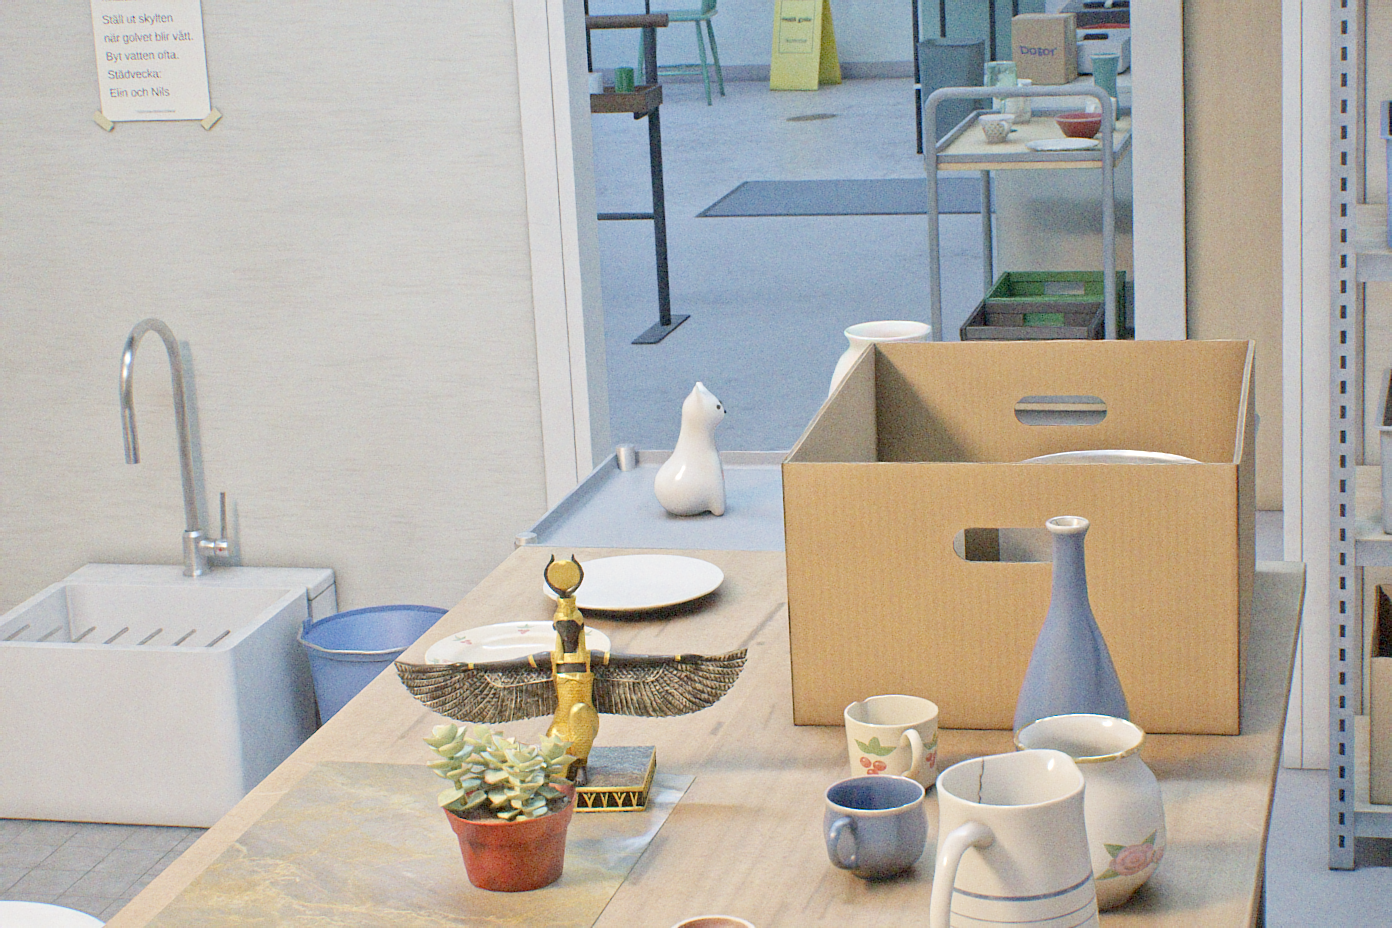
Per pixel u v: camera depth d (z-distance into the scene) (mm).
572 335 4942
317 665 4894
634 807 2306
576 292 4921
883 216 10621
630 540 3292
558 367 4964
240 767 4789
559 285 4925
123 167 5087
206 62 4997
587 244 4950
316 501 5159
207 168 5047
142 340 5164
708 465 3352
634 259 10003
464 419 5046
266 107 4990
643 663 2330
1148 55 6121
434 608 5075
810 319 8795
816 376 7999
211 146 5035
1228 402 2835
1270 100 6169
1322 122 4535
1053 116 7080
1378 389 4631
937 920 1804
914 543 2424
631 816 2298
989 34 11980
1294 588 2807
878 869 2124
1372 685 4324
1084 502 2383
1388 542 4234
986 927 1844
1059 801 1832
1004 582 2417
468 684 2344
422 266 4993
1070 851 1846
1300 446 4675
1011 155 6375
